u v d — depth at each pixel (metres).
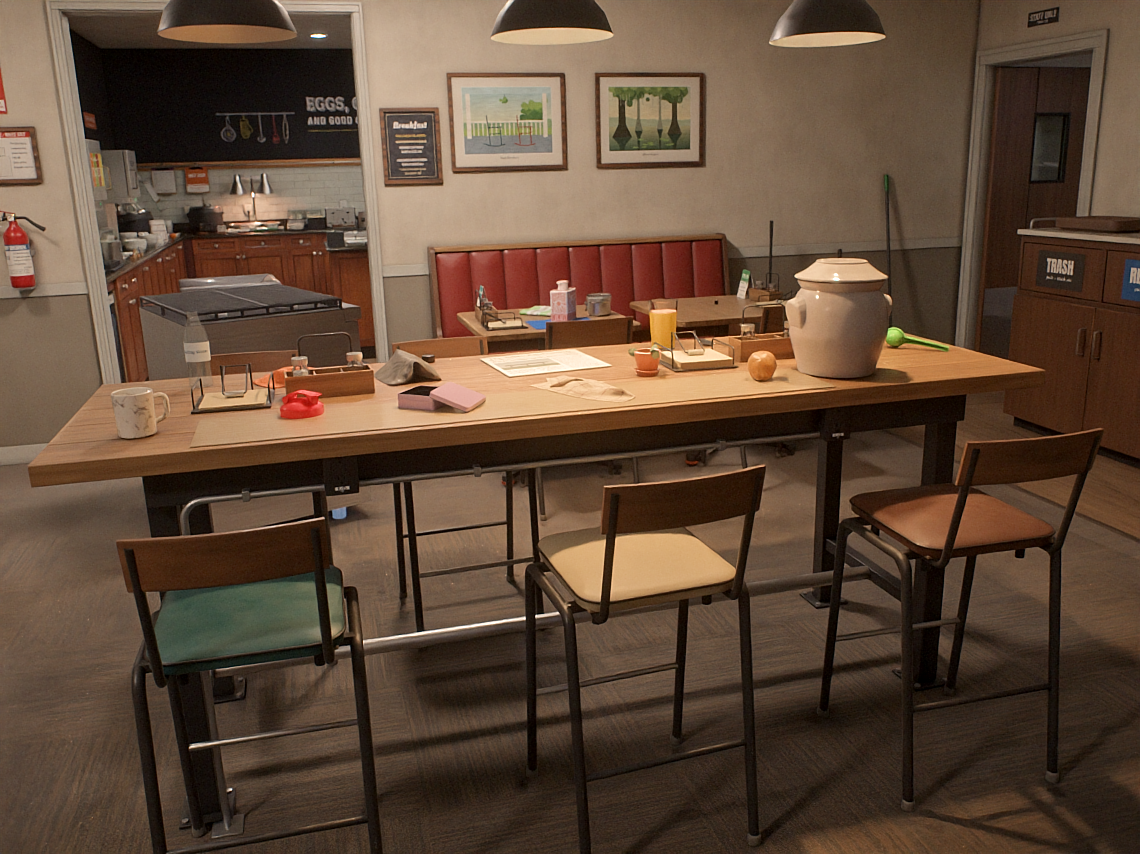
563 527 4.048
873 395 2.377
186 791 2.155
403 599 3.405
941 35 6.021
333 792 2.348
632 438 2.282
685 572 1.985
